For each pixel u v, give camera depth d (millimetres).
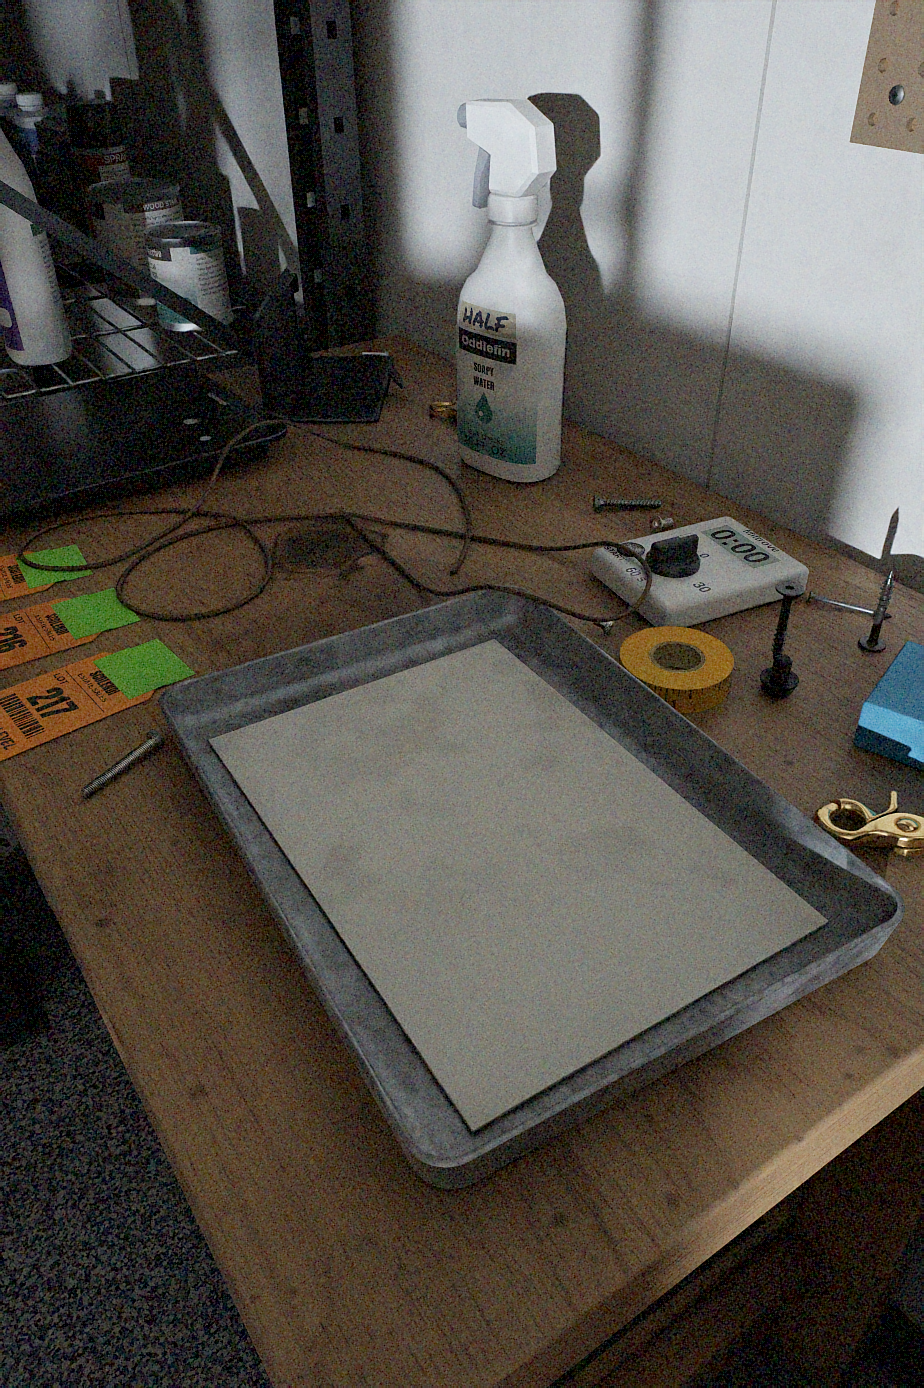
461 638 603
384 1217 336
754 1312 870
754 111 657
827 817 475
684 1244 335
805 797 498
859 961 407
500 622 613
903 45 540
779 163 655
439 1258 326
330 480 792
